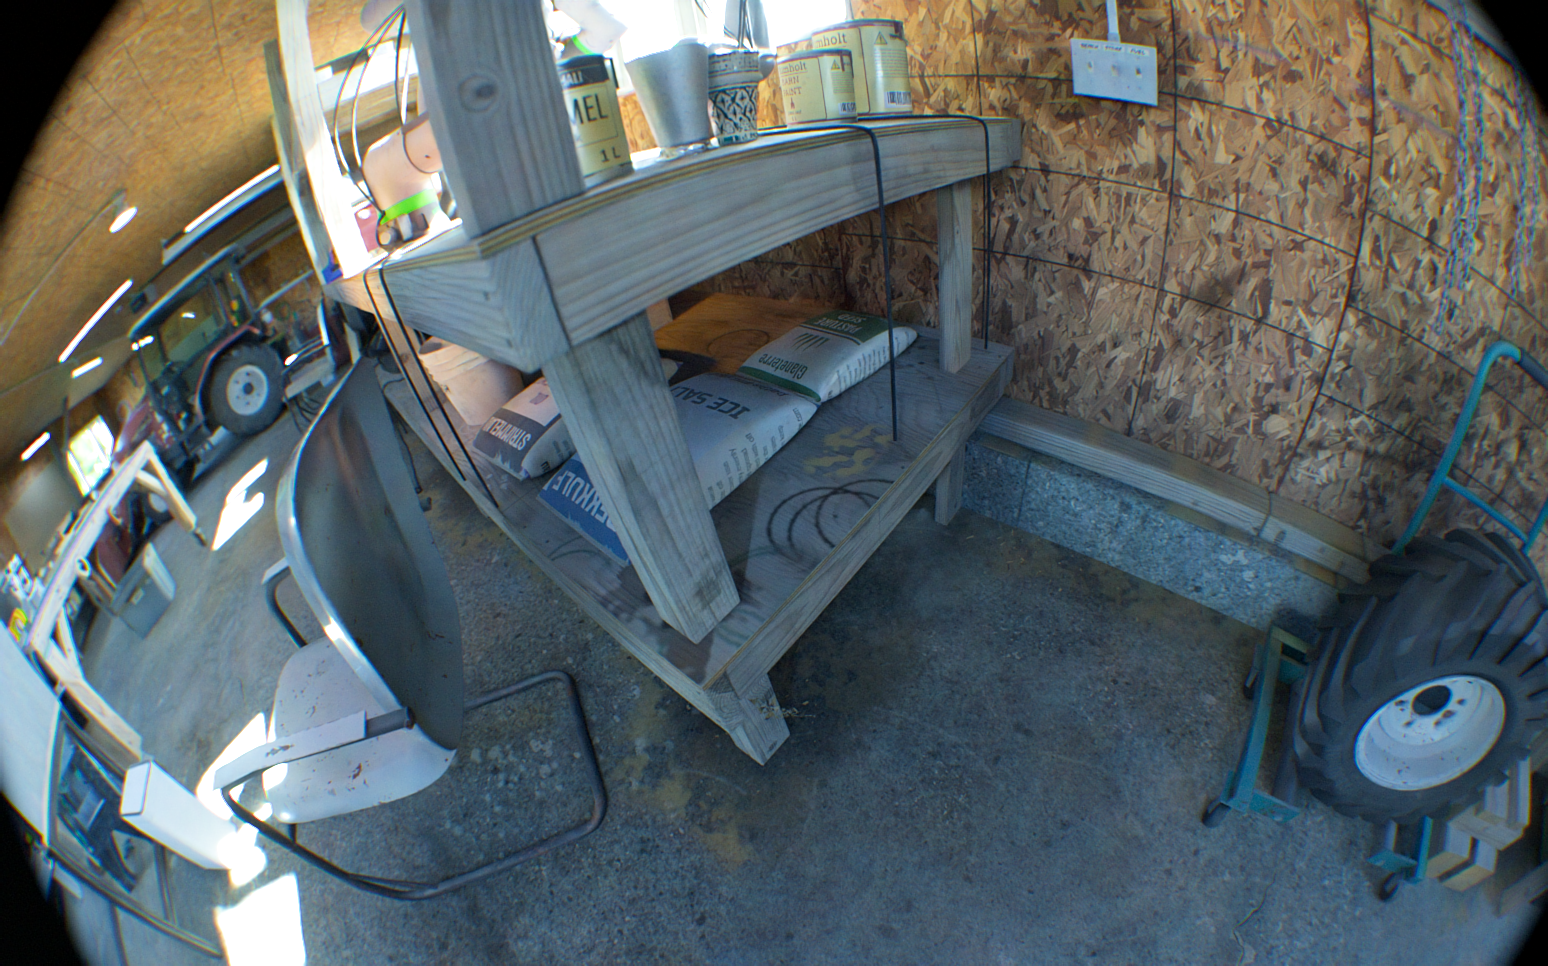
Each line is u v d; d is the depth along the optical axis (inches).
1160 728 34.31
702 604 25.81
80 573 24.88
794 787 37.02
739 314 59.90
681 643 26.81
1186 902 23.41
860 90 28.03
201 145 44.80
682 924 29.43
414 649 26.89
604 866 33.01
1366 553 27.39
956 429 39.72
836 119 25.11
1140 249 32.54
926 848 31.93
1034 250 38.86
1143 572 45.09
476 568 60.45
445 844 33.75
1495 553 9.77
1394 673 14.95
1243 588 37.38
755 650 27.42
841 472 35.36
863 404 41.26
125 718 38.45
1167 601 42.98
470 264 11.46
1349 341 23.17
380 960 23.80
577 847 34.22
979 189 38.37
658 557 22.28
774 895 30.77
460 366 44.56
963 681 41.64
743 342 53.45
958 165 26.62
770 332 54.42
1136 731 34.77
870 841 33.02
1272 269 25.50
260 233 159.69
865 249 49.86
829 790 36.49
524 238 11.28
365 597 21.78
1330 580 30.07
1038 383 46.74
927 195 41.79
